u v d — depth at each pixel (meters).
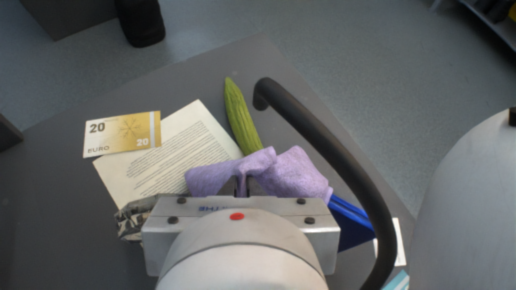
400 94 1.751
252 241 0.105
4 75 1.501
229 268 0.090
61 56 1.607
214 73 0.556
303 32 1.907
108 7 1.705
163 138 0.479
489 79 1.954
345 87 1.721
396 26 2.075
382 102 1.702
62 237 0.386
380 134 1.592
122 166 0.448
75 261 0.374
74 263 0.372
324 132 0.082
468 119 1.733
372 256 0.427
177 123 0.496
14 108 1.408
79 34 1.704
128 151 0.461
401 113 1.681
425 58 1.947
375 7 2.155
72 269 0.368
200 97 0.527
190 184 0.395
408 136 1.609
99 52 1.648
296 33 1.894
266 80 0.086
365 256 0.426
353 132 1.577
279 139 0.505
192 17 1.864
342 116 1.618
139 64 1.634
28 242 0.373
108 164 0.447
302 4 2.053
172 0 1.930
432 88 1.815
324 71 1.761
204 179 0.347
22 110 1.409
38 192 0.410
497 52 2.139
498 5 1.875
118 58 1.640
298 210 0.176
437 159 1.560
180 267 0.099
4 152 0.431
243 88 0.547
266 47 0.604
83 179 0.431
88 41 1.682
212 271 0.089
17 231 0.378
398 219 0.460
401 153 1.550
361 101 1.685
